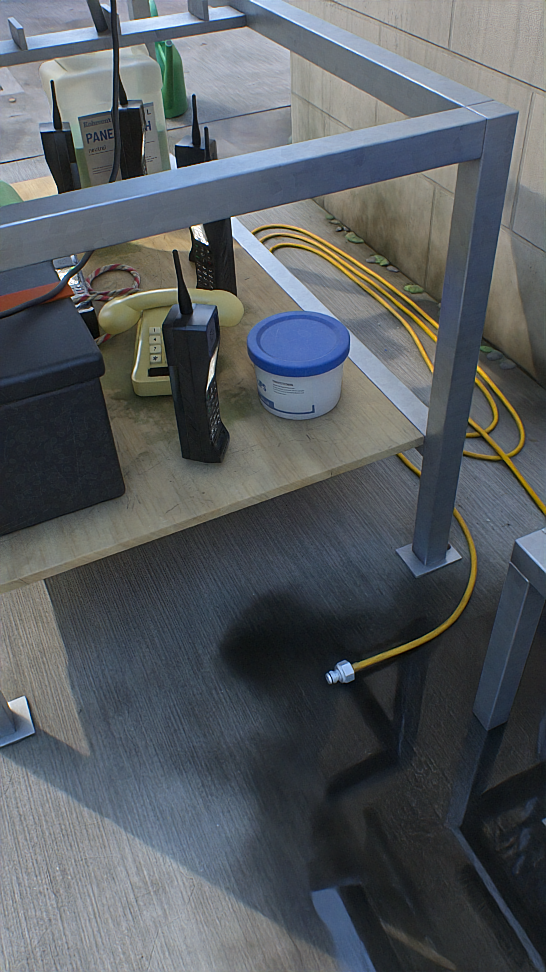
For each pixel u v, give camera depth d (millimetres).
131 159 1365
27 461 820
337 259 1741
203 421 896
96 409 817
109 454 861
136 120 1321
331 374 964
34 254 587
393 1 1422
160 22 1040
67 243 592
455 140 683
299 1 1727
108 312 1052
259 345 969
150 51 1548
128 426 1005
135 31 1011
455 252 789
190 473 936
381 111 1570
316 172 645
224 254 1145
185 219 621
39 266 906
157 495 911
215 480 925
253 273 1282
